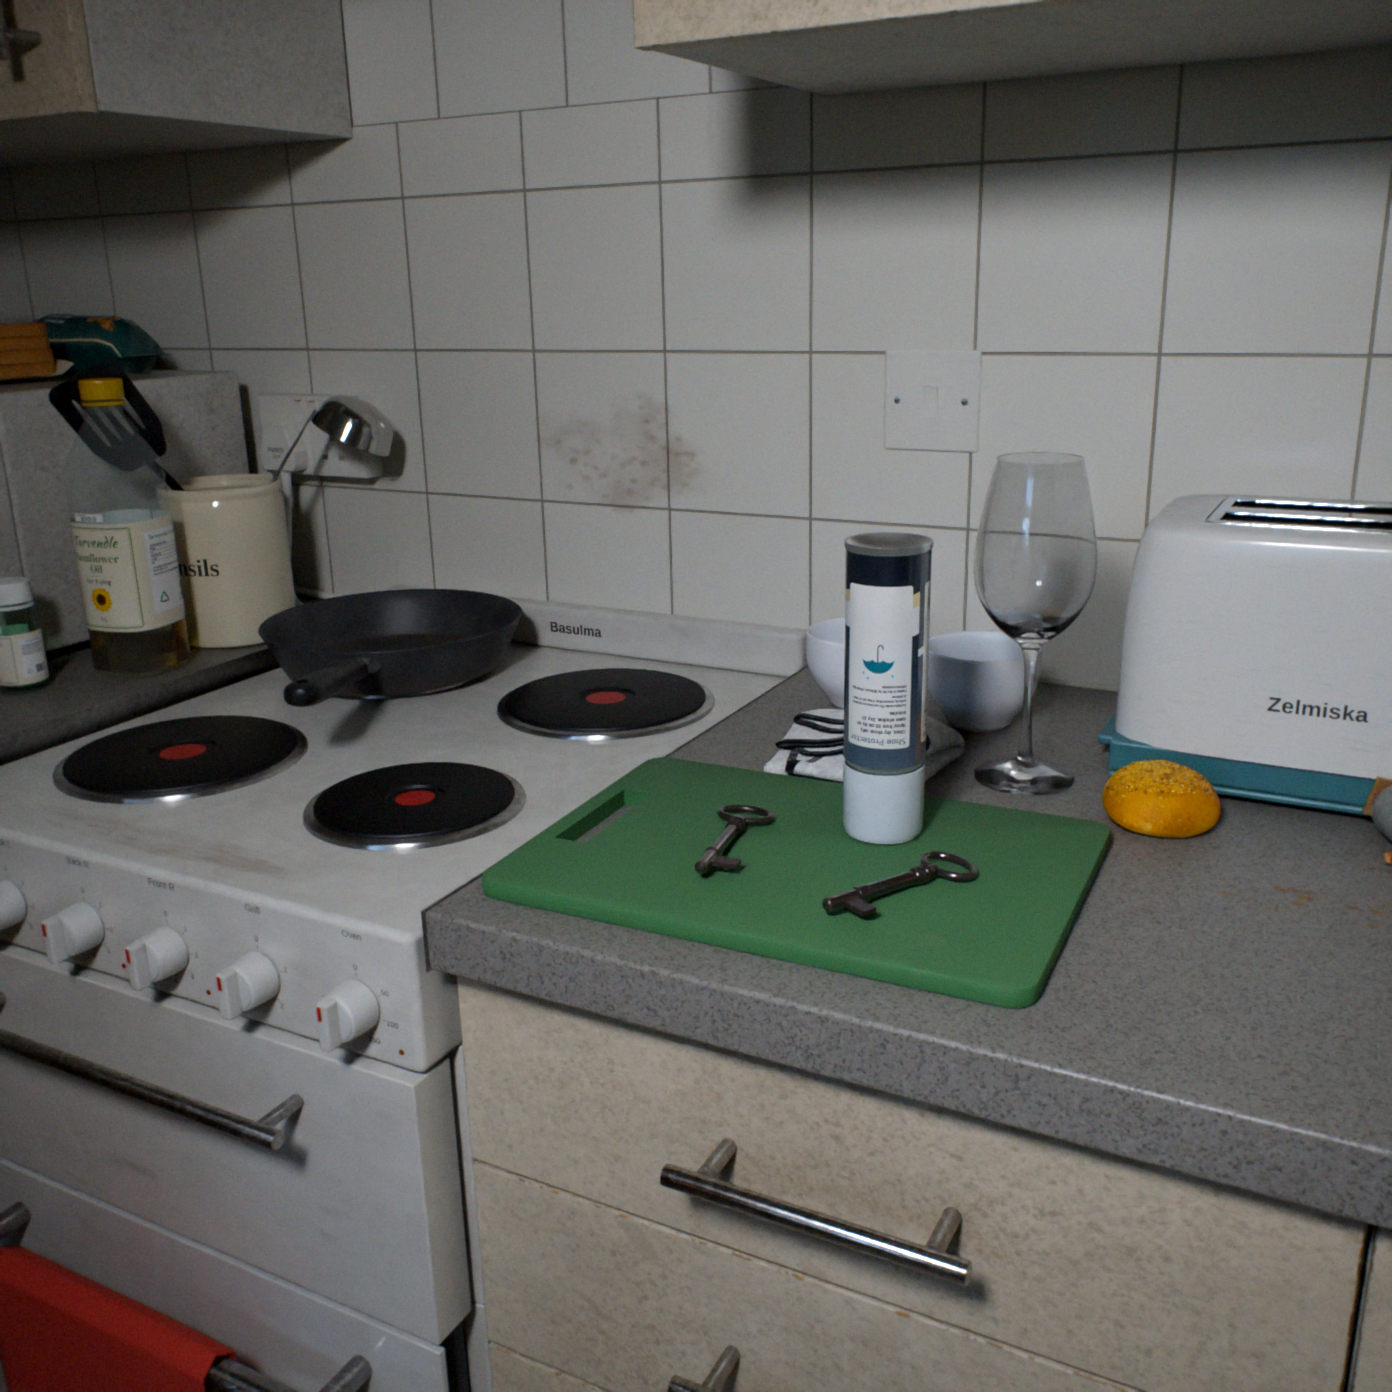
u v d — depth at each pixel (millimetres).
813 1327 750
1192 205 1020
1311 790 872
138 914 903
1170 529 880
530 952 744
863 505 1213
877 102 1110
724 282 1218
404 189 1354
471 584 1452
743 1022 687
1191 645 881
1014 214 1083
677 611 1337
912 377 1156
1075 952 712
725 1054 727
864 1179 705
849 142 1130
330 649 1355
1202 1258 625
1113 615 1134
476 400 1383
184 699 1259
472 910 776
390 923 802
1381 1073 600
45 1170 1041
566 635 1373
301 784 1028
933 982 672
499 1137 830
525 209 1294
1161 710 903
